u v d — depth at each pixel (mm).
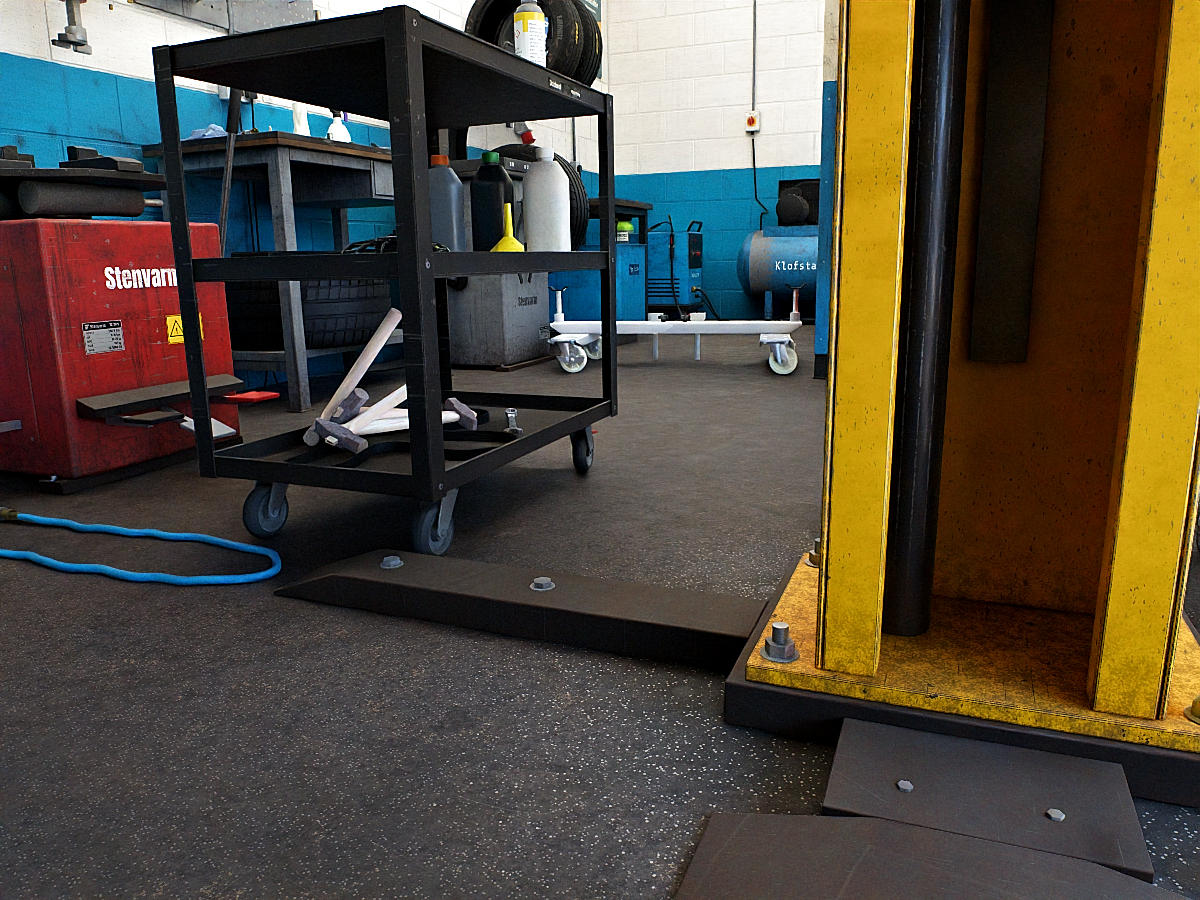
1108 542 770
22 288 1811
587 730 905
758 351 4416
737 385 3279
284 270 1329
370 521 1648
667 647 1050
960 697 820
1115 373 931
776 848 690
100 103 2730
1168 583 738
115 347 1943
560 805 780
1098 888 613
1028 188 907
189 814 772
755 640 997
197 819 765
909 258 869
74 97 2646
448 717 935
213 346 2208
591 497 1787
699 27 6248
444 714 942
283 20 3442
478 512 1695
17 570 1407
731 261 6525
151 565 1423
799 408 2770
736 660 1018
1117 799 714
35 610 1240
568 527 1591
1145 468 727
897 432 911
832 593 858
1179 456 715
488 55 1372
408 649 1102
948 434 1012
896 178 755
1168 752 751
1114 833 671
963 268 968
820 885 635
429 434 1279
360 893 672
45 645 1123
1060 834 673
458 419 1804
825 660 875
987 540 1020
